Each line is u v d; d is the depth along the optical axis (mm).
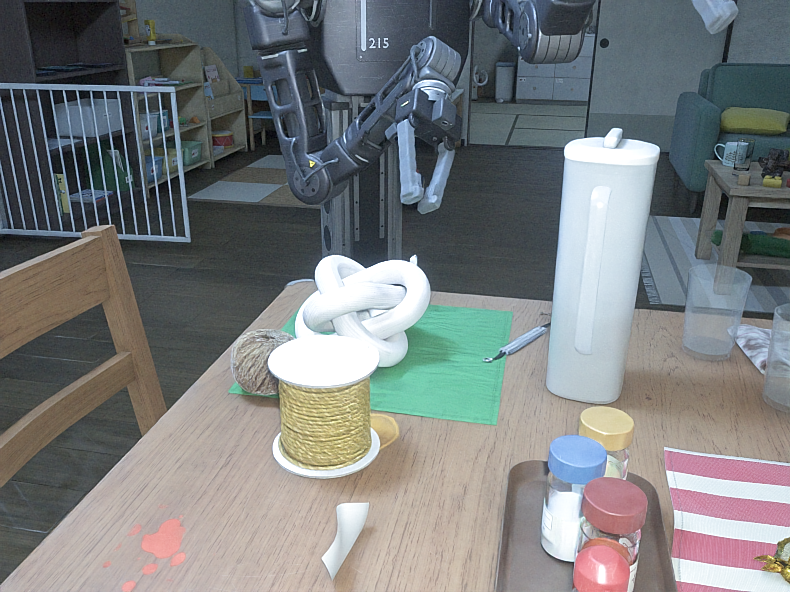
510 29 1224
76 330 2617
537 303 1068
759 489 659
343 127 1507
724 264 2910
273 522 617
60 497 1741
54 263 905
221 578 557
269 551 584
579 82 8258
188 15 5237
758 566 570
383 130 1227
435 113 1080
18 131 3310
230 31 5930
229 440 731
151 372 1072
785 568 555
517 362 893
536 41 1077
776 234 3087
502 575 549
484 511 632
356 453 688
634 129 5693
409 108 1075
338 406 659
